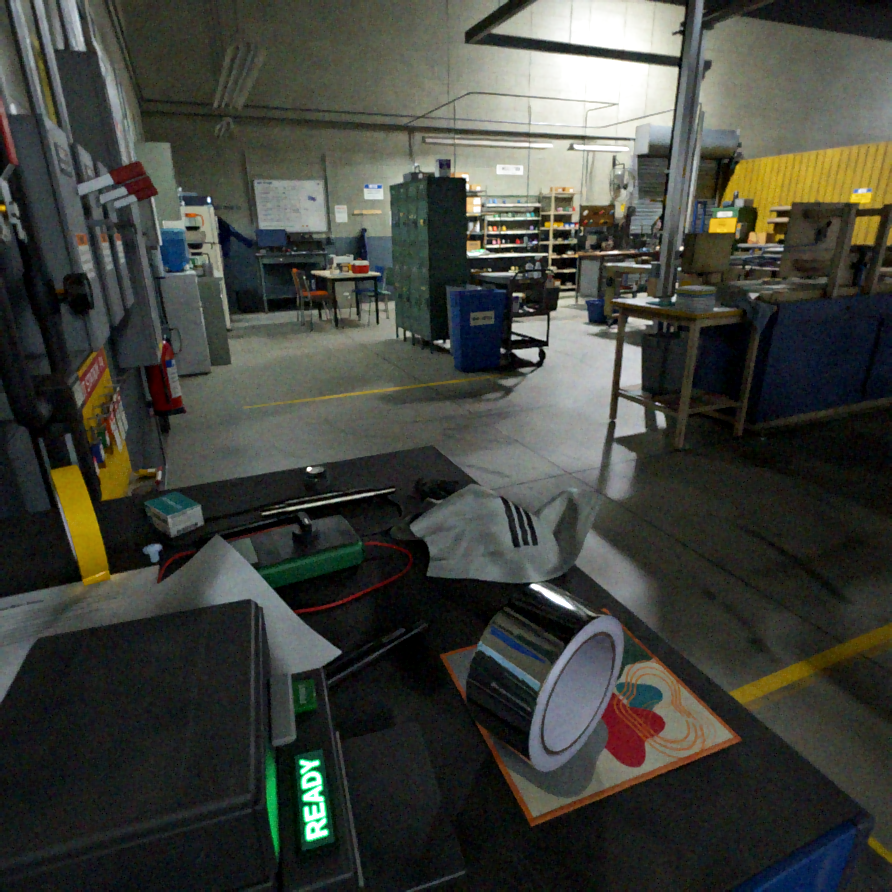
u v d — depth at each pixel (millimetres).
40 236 1005
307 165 9889
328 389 5076
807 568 2325
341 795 273
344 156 10078
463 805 345
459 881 305
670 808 341
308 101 9583
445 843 298
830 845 323
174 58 8689
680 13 11733
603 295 9851
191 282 5386
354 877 241
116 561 609
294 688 331
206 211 7514
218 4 8690
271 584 544
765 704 1671
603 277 9731
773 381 3651
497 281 5774
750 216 12802
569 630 335
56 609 532
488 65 10553
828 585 2214
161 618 305
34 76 1271
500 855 317
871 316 3834
